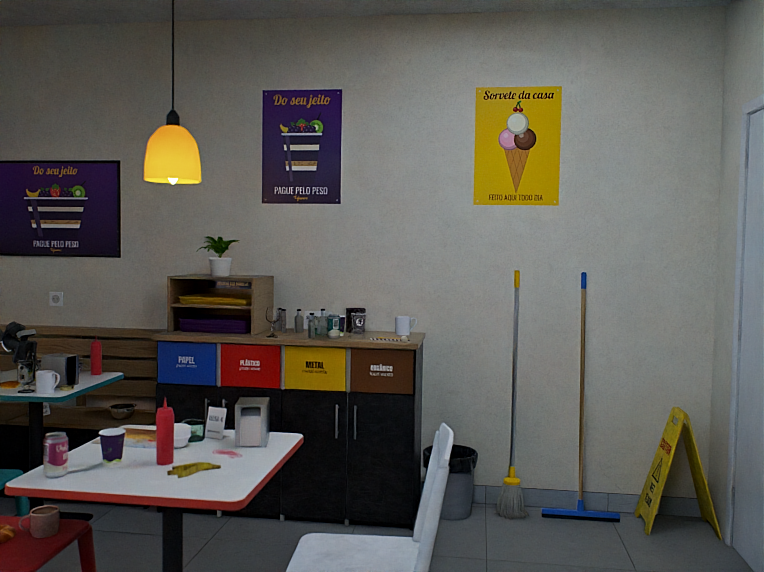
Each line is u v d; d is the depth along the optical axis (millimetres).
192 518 3664
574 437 3867
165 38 4074
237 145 4046
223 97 4044
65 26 4154
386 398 3521
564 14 3769
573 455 3872
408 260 3944
